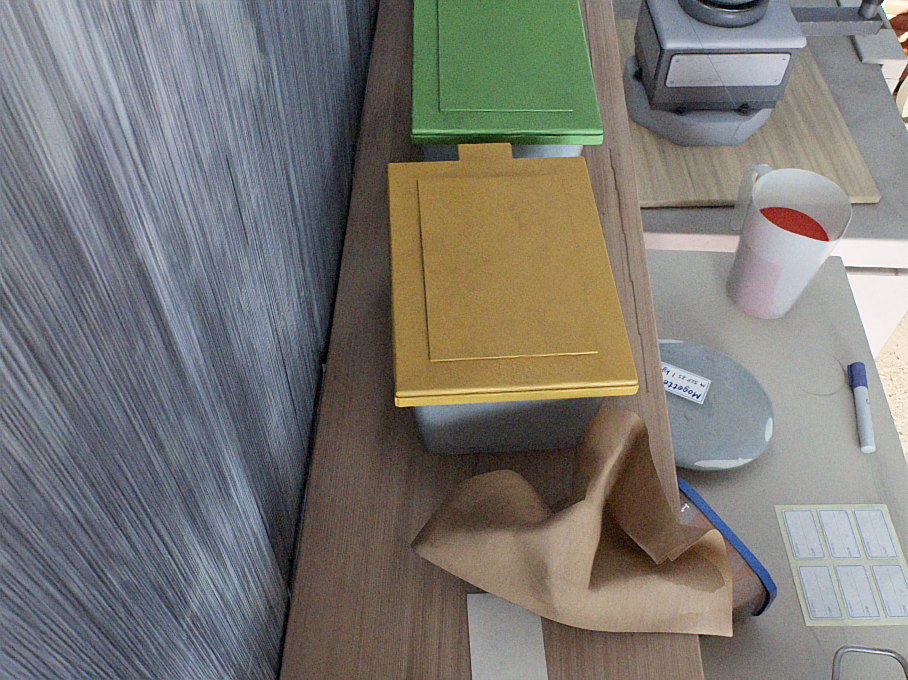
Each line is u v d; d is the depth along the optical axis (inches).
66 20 6.88
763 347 43.56
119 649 8.45
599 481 15.54
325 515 17.94
